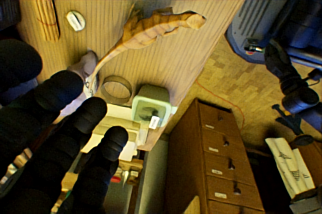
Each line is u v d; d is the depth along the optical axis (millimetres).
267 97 1212
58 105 63
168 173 1367
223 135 1061
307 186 939
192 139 1100
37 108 58
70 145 69
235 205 762
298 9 538
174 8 267
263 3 587
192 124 1179
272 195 1608
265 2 585
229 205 752
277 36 630
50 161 62
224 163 909
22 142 52
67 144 68
